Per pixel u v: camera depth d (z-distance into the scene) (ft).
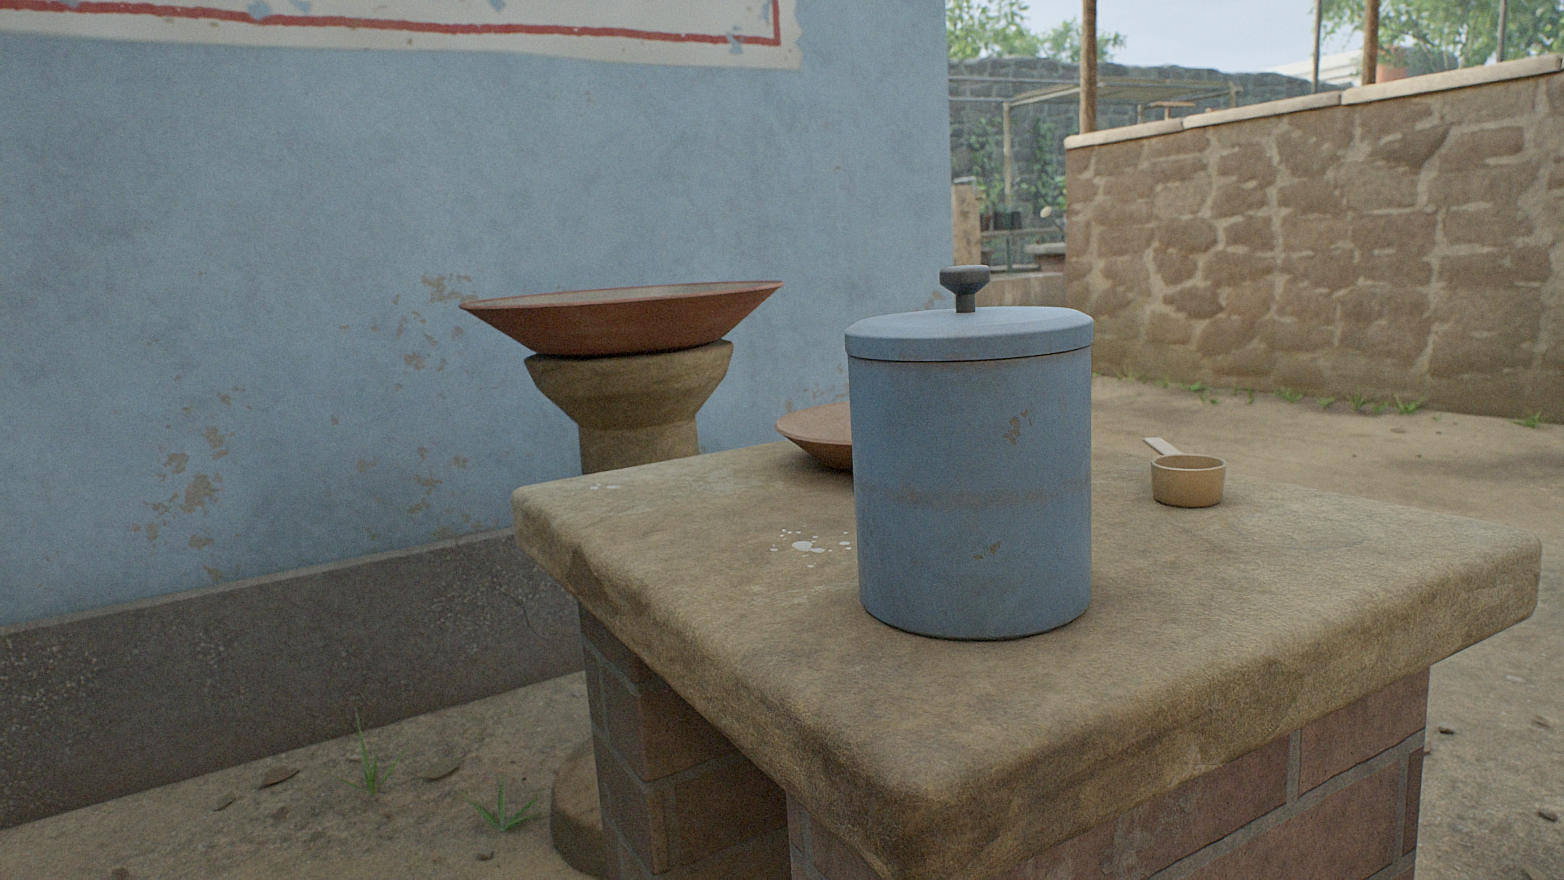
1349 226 12.275
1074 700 1.334
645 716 2.509
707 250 5.950
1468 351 11.275
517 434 5.527
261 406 4.862
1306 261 12.808
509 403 5.479
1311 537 1.940
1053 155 36.229
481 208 5.252
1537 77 10.307
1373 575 1.719
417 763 4.973
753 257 6.114
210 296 4.685
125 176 4.452
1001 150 35.447
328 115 4.825
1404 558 1.792
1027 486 1.491
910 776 1.186
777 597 1.796
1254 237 13.389
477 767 4.900
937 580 1.535
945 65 6.635
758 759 1.532
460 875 4.033
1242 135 13.322
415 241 5.110
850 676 1.451
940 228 6.812
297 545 5.036
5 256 4.278
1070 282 16.462
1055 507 1.519
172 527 4.745
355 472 5.126
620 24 5.481
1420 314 11.686
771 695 1.461
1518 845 3.802
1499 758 4.404
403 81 4.972
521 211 5.360
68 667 4.566
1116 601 1.675
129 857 4.309
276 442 4.919
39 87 4.253
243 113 4.645
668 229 5.804
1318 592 1.658
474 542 5.438
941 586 1.535
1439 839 3.874
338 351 5.001
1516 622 1.891
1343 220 12.328
